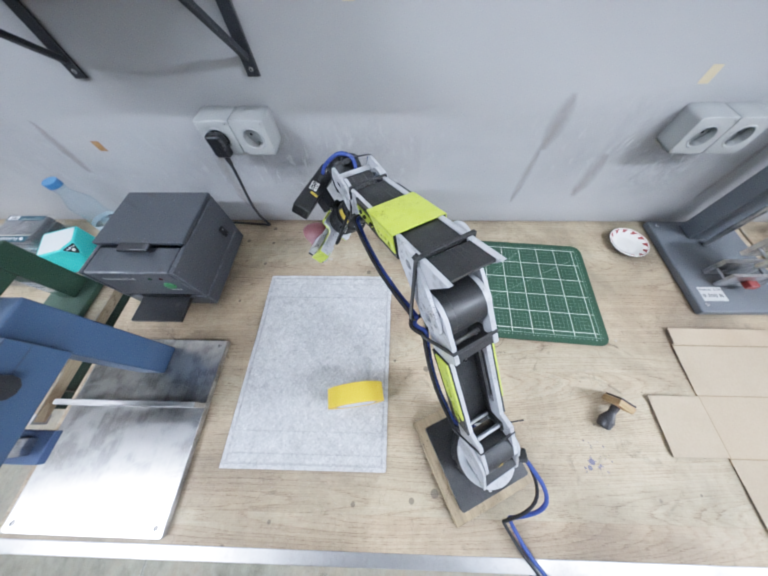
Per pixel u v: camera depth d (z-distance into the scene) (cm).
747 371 57.0
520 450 38.9
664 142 54.8
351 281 70.3
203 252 62.0
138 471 49.2
